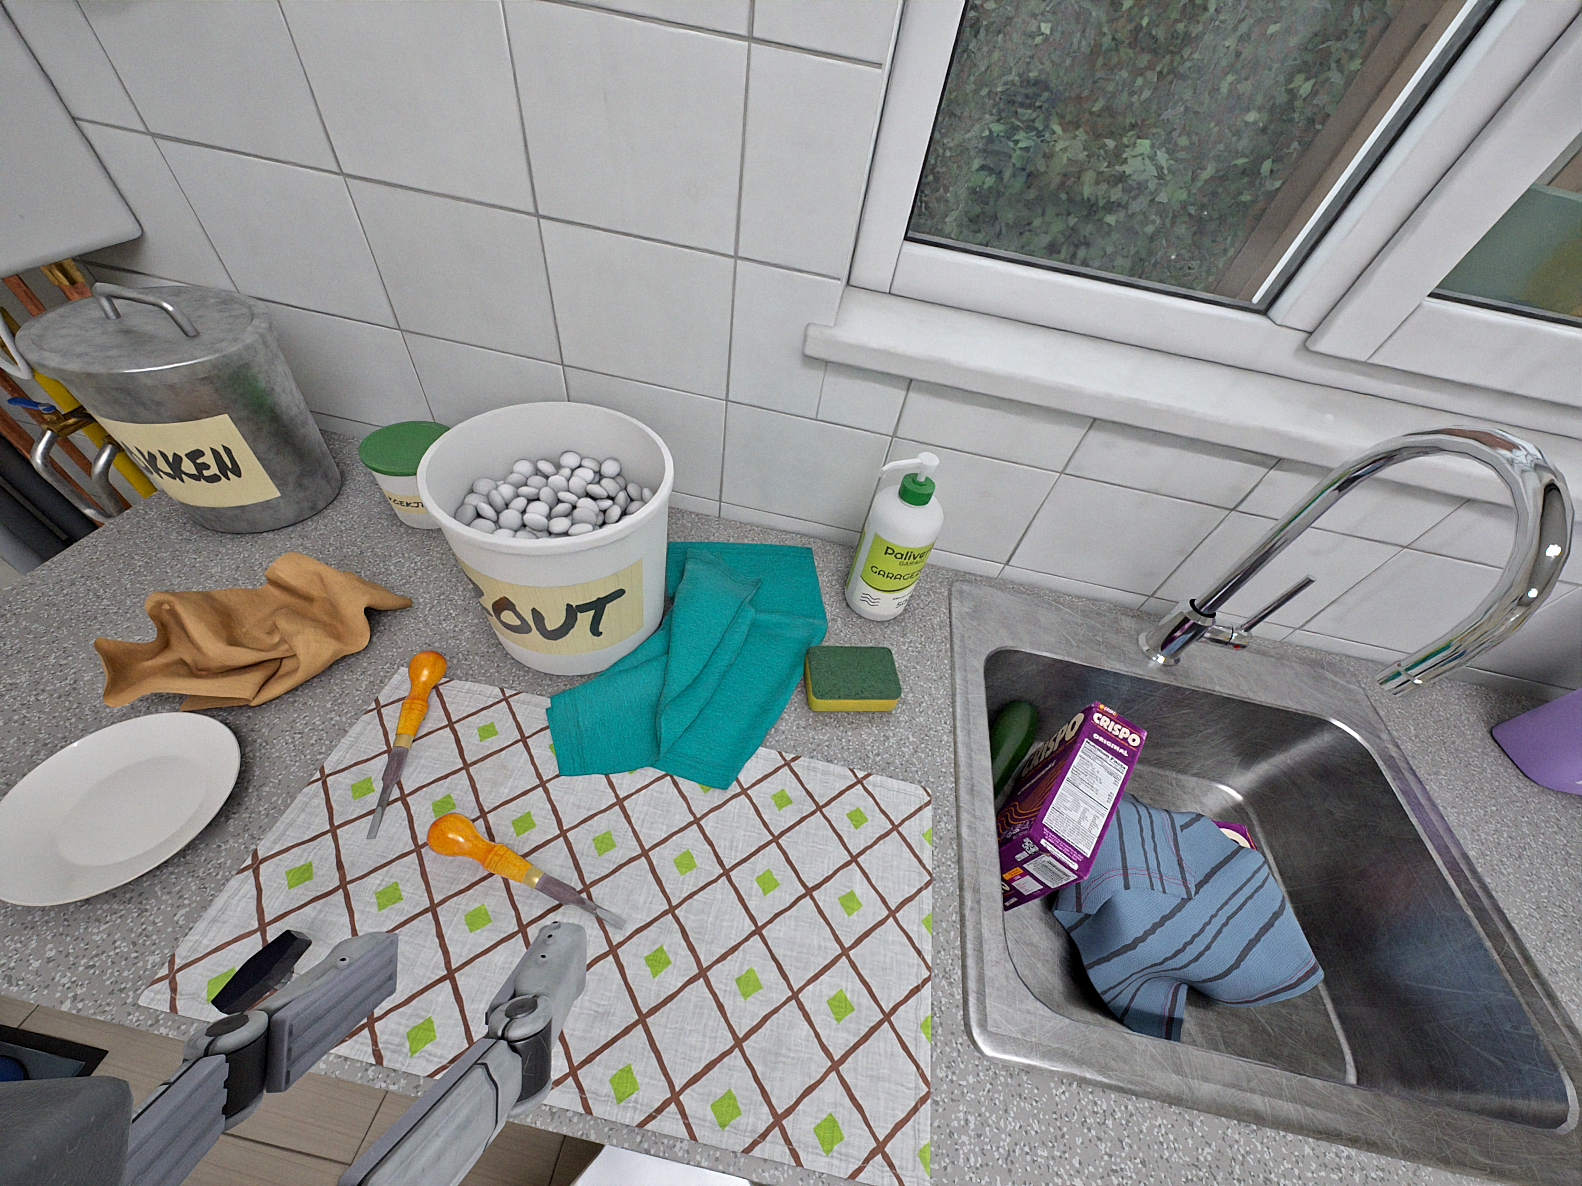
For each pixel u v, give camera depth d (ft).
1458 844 1.894
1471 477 1.829
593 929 1.413
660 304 1.952
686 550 2.346
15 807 1.363
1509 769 2.157
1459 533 2.041
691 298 1.919
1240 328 2.045
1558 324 1.904
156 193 1.983
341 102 1.684
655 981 1.359
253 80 1.683
